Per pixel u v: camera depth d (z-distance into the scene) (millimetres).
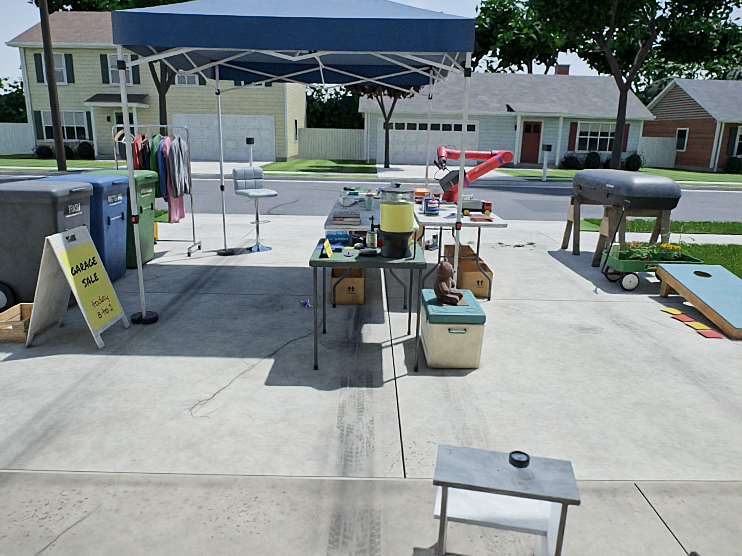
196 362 3398
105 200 4785
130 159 3792
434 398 3003
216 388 3060
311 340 3807
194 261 6039
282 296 4817
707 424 2779
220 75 5935
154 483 2218
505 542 1936
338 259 3150
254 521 2015
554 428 2716
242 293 4879
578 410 2902
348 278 4577
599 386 3191
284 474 2301
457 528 2004
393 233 3163
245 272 5614
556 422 2774
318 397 2984
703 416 2860
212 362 3404
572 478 1506
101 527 1960
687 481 2310
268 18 3544
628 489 2246
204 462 2370
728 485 2281
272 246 6931
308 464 2375
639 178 5584
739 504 2160
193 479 2251
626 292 5193
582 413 2870
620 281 5219
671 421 2803
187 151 6394
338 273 4947
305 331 3978
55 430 2587
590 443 2586
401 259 3186
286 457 2423
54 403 2842
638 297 5035
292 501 2132
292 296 4824
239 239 7336
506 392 3092
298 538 1936
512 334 4011
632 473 2356
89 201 4508
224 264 5932
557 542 1482
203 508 2078
